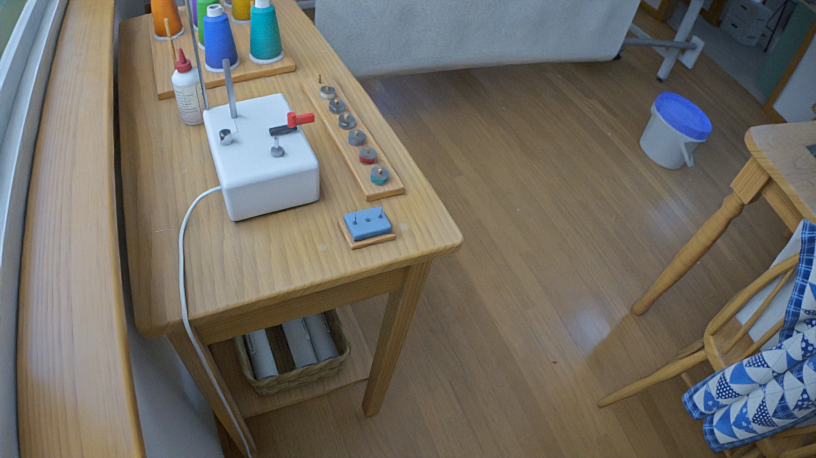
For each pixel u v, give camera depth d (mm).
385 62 1532
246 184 527
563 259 1511
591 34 1629
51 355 341
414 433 1198
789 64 1945
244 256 554
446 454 1166
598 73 2251
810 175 722
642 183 1750
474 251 1521
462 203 1638
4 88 474
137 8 1868
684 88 2290
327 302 658
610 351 1321
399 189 600
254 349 1042
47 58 585
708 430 749
